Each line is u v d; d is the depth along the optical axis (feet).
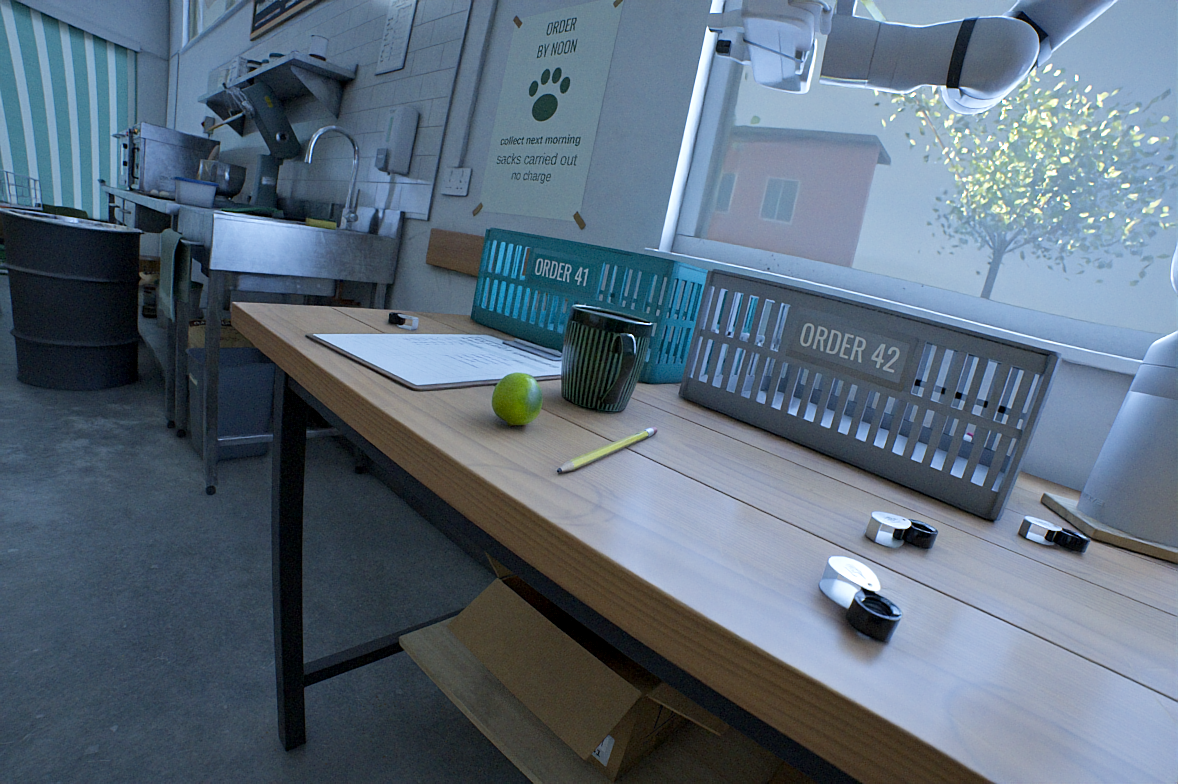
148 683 3.051
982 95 1.605
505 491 1.101
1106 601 1.121
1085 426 2.344
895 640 0.821
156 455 5.823
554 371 2.277
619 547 0.974
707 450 1.682
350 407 1.528
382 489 6.558
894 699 0.674
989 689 0.724
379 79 6.534
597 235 4.324
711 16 1.827
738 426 2.081
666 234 3.971
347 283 7.207
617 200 4.177
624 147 4.104
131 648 3.258
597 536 0.998
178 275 5.398
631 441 1.553
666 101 3.831
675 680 1.059
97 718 2.777
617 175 4.163
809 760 0.874
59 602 3.468
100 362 7.109
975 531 1.431
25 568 3.696
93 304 6.837
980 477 2.055
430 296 5.866
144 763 2.609
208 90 13.019
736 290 2.161
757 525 1.193
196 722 2.896
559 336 2.810
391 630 4.215
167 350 6.286
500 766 3.200
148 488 5.132
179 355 6.140
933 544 1.227
